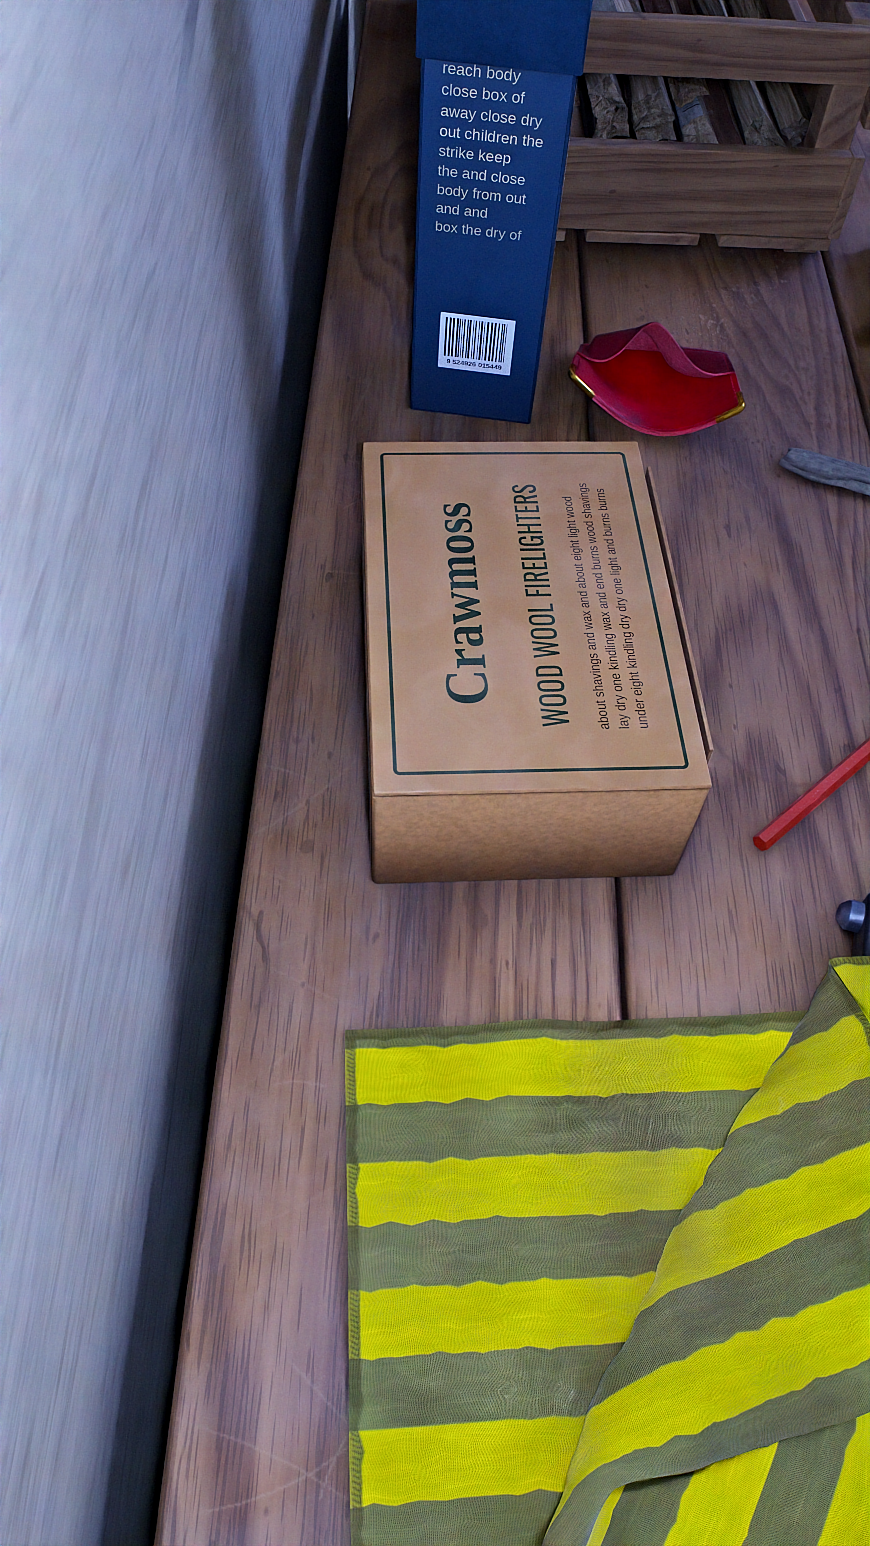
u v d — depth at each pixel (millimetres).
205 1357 373
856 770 501
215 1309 381
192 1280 386
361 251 697
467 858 455
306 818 483
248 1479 355
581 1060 430
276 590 686
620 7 697
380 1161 407
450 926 459
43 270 251
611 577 473
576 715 435
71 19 258
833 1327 378
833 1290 383
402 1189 402
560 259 700
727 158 656
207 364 441
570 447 514
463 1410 366
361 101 792
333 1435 362
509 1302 384
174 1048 446
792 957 458
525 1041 429
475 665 446
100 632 314
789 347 663
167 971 426
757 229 692
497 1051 428
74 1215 315
